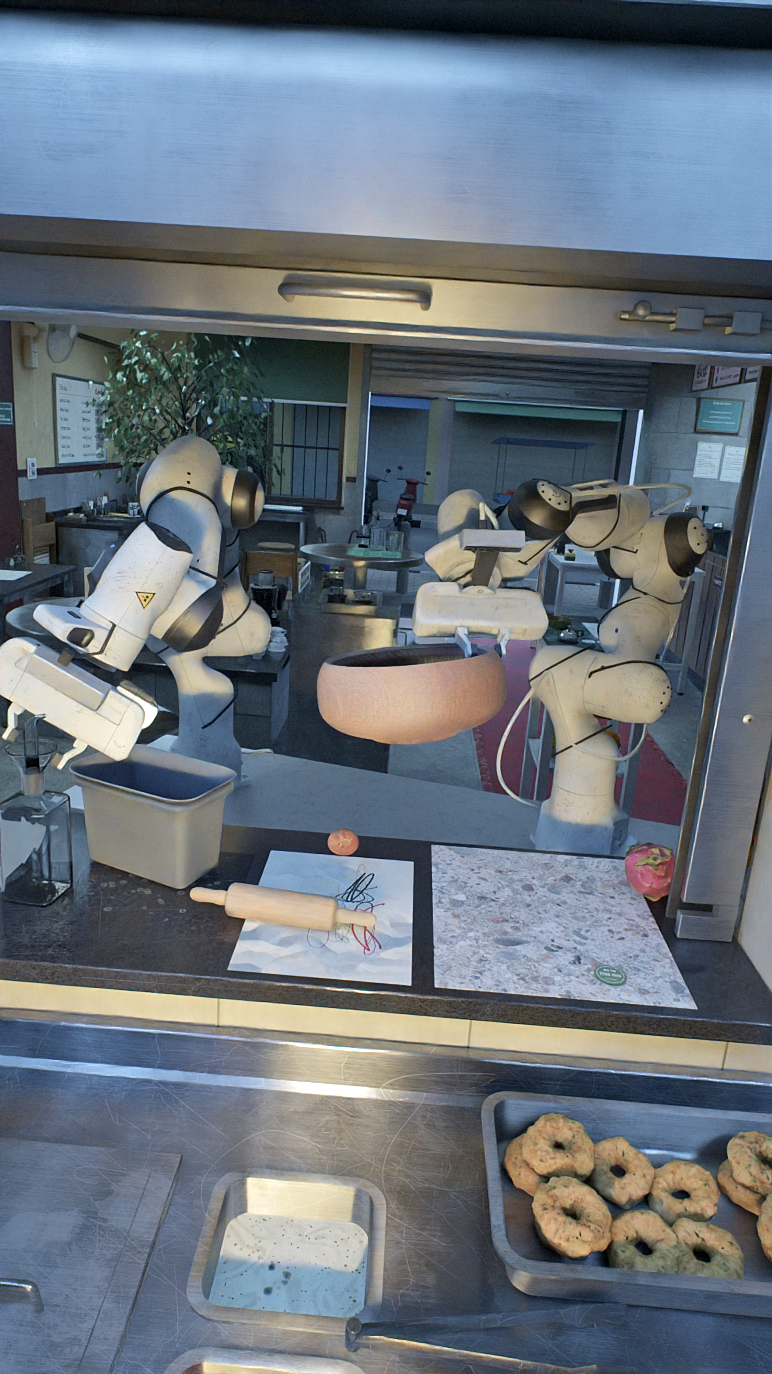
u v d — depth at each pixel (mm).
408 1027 1022
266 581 5305
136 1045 1015
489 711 1139
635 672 1449
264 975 978
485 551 1233
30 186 808
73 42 779
